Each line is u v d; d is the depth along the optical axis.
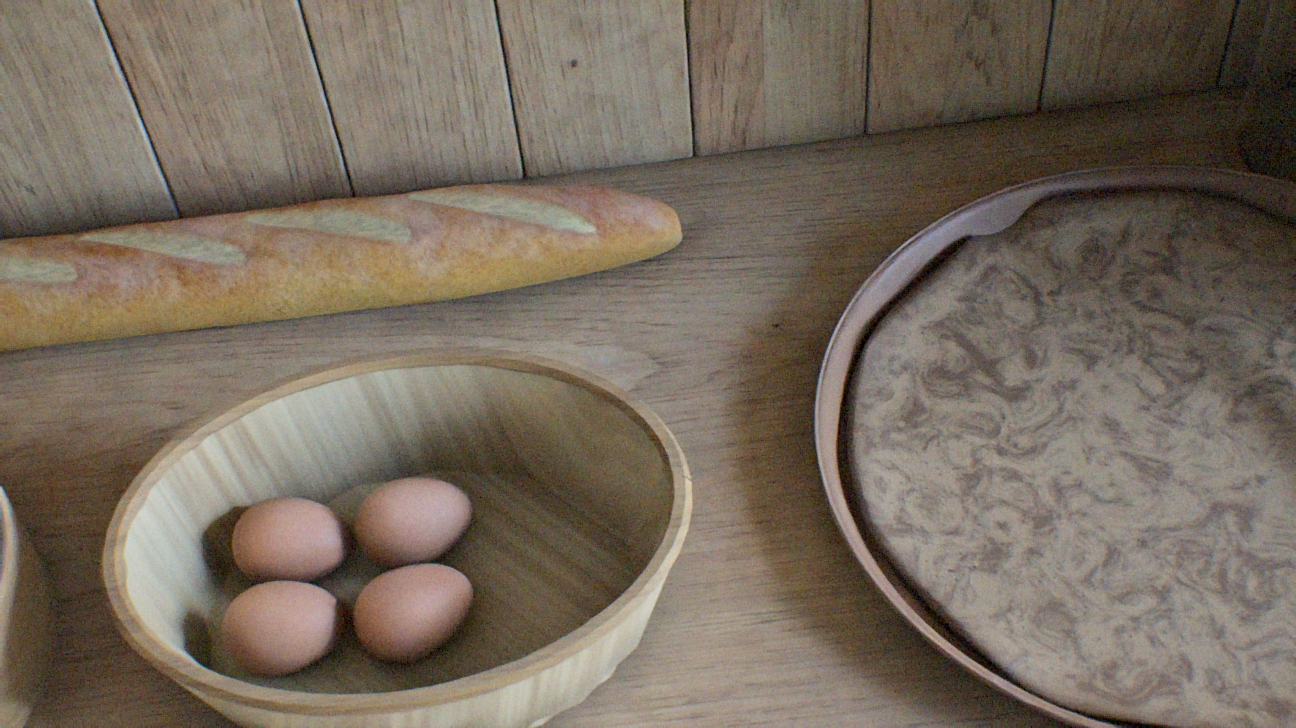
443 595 0.836
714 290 0.993
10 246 0.984
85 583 0.905
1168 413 0.911
